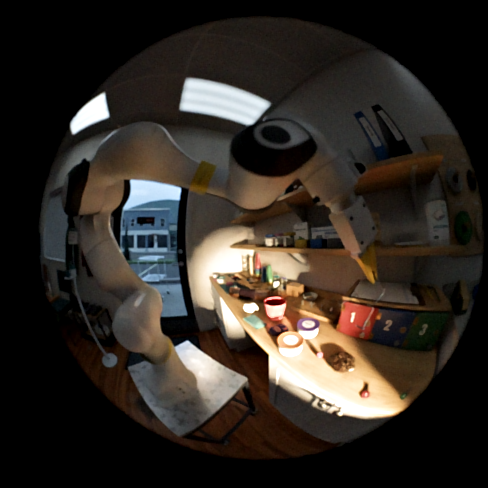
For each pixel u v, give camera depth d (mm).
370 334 225
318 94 514
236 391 184
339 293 614
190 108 836
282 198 679
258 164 105
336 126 520
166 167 142
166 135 113
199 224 1327
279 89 727
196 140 1247
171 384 109
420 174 149
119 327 73
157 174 136
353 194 149
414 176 167
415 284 215
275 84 652
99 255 99
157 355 132
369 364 130
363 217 156
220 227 1468
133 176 108
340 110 439
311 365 216
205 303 1294
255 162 104
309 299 675
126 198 177
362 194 498
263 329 445
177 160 157
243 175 121
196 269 1280
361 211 155
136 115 473
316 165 139
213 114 1064
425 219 203
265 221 1302
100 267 97
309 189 176
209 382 201
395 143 167
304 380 168
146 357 114
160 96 430
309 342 328
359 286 407
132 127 57
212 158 1400
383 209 404
